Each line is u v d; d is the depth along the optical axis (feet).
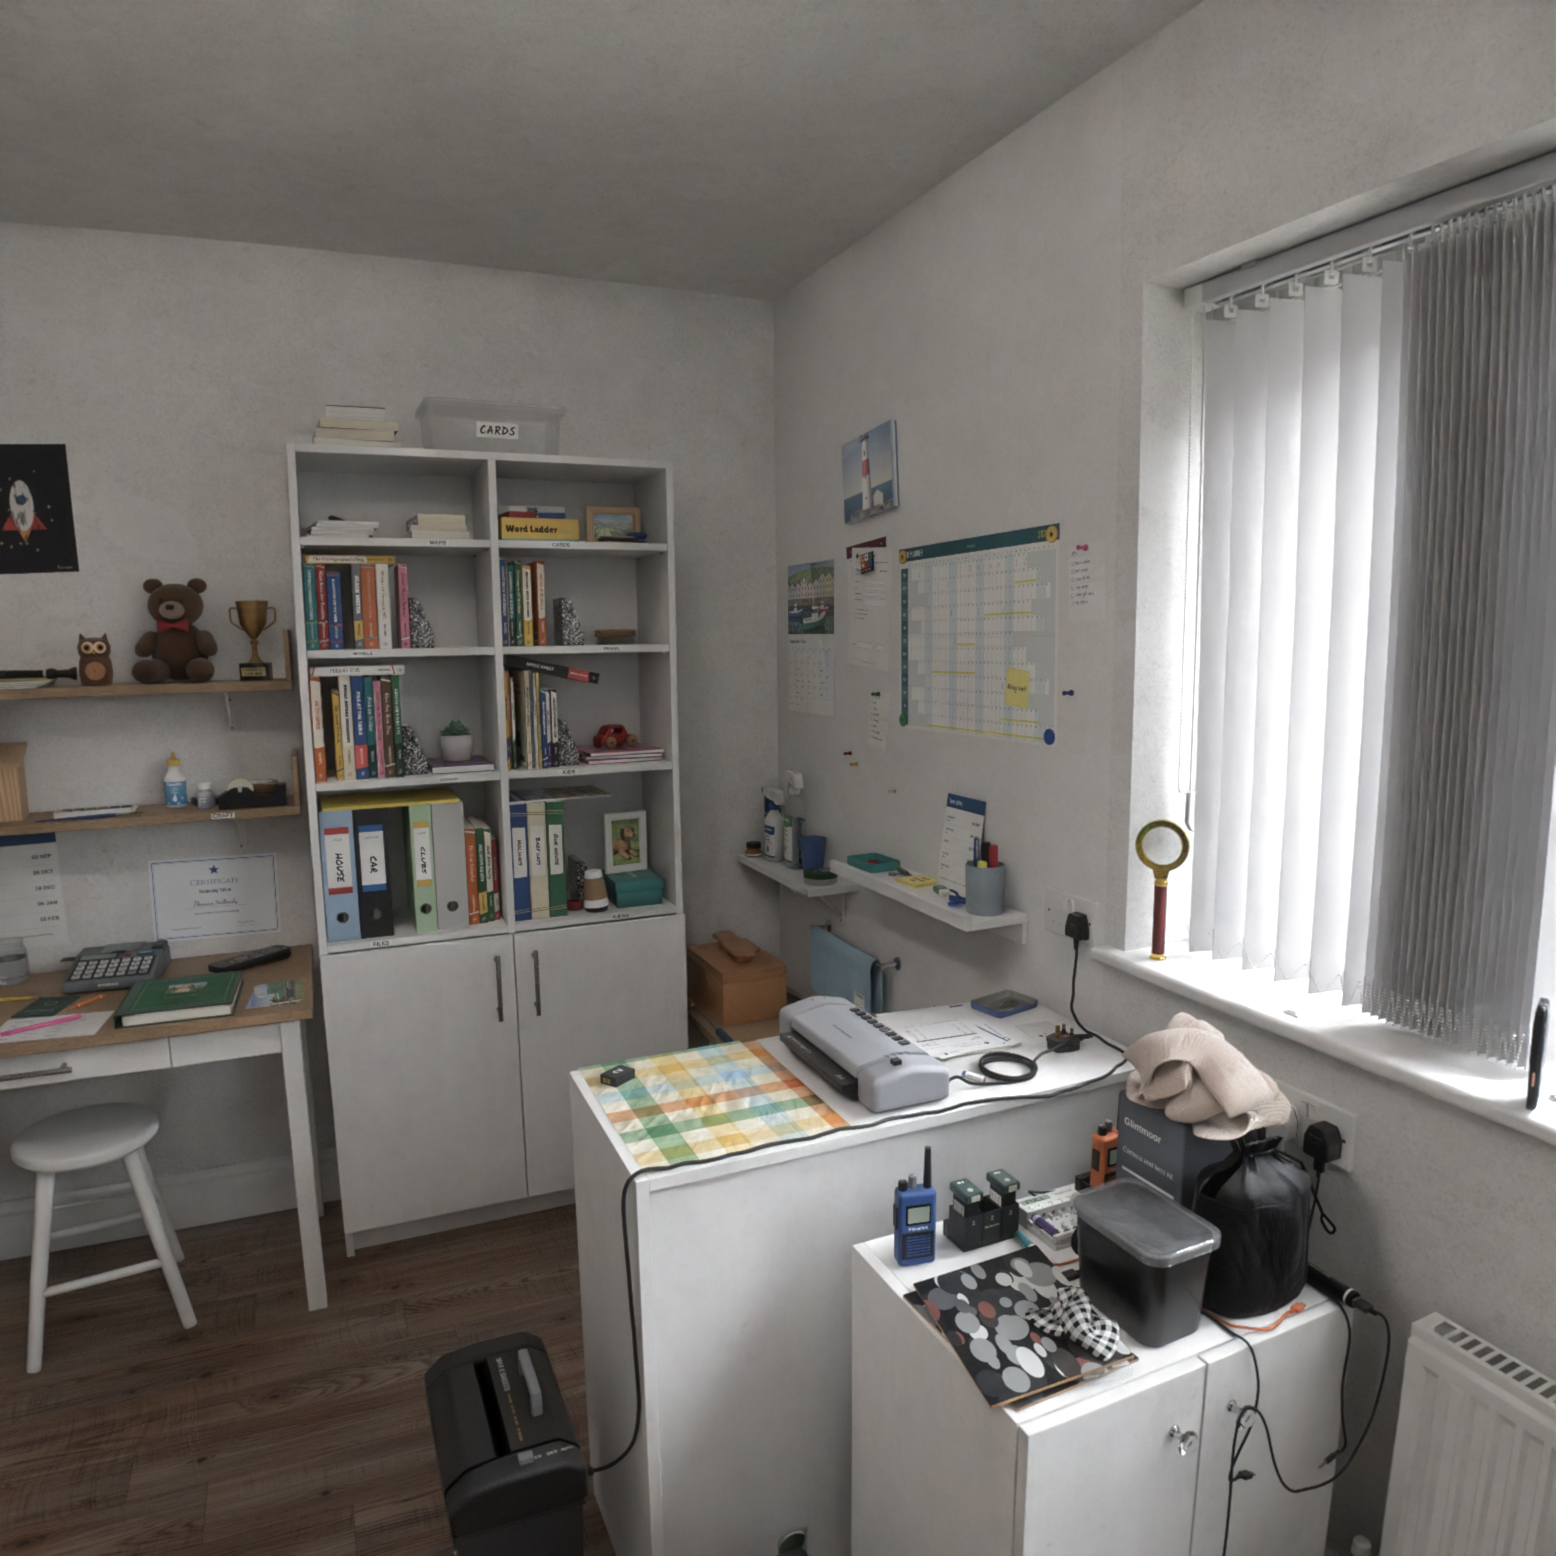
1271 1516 4.292
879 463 8.258
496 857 8.750
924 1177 4.664
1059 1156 5.565
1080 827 6.438
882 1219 5.139
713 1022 9.612
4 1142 8.177
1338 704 5.018
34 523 7.788
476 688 9.235
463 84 5.864
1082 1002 6.520
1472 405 4.250
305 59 5.519
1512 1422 3.845
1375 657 4.799
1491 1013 4.381
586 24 5.295
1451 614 4.400
